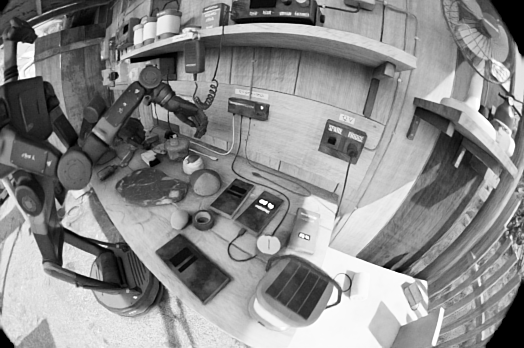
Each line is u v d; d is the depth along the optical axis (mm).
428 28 161
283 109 531
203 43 333
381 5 215
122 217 388
